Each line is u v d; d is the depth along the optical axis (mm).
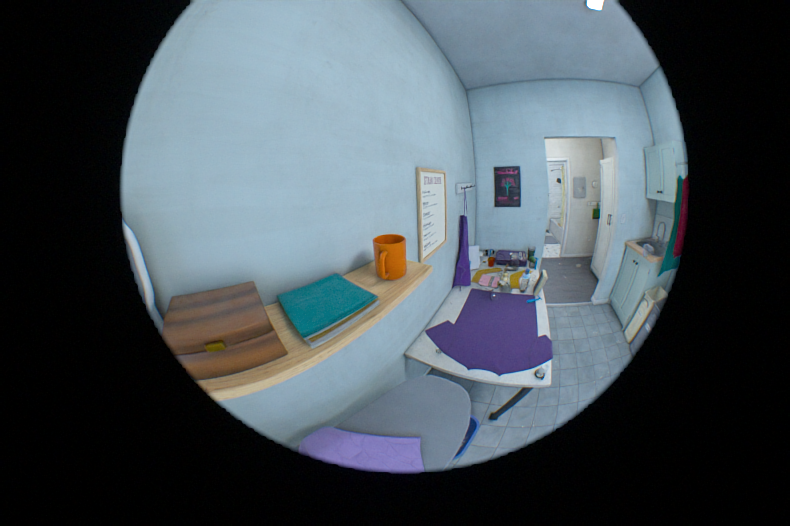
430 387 323
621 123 691
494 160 1742
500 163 1704
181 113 80
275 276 235
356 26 386
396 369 528
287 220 274
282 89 247
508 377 314
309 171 318
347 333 186
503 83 1564
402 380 565
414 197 678
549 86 1234
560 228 3023
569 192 2265
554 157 2436
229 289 133
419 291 711
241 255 186
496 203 1747
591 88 882
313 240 319
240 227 193
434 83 927
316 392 197
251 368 62
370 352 413
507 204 1672
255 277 200
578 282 1414
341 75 370
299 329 151
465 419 147
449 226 1049
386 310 258
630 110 538
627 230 697
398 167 589
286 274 256
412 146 673
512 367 359
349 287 286
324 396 208
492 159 1755
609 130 836
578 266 1786
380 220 505
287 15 193
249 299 134
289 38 224
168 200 74
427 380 359
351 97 406
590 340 448
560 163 3754
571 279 1567
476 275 1310
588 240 1956
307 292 250
